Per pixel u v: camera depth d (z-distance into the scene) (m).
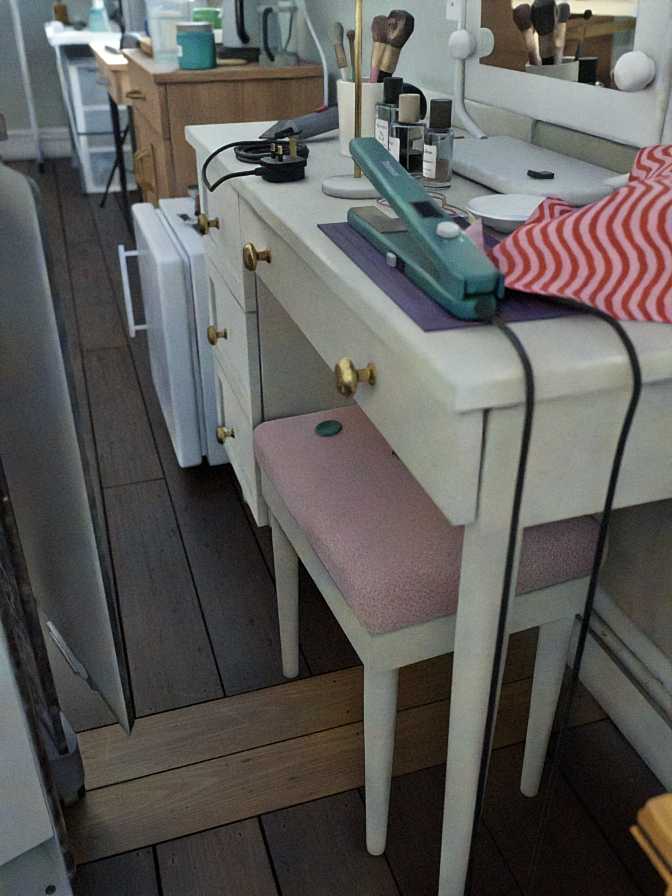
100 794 1.136
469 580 0.647
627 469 0.620
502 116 1.232
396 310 0.632
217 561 1.586
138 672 1.335
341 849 1.063
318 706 1.270
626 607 1.195
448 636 0.889
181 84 1.928
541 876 1.030
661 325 0.603
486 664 0.679
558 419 0.576
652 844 0.475
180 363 1.685
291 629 1.267
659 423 0.607
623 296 0.620
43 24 4.781
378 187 0.722
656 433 0.611
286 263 0.940
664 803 0.471
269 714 1.257
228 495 1.788
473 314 0.595
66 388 0.676
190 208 1.895
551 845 1.067
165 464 1.904
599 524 0.911
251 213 1.076
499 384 0.531
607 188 0.892
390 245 0.716
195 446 1.786
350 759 1.185
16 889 0.897
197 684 1.311
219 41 2.361
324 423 1.101
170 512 1.732
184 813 1.110
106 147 4.210
